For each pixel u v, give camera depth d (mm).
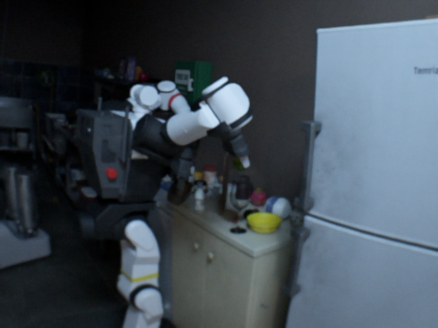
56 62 5562
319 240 891
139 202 1195
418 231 662
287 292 875
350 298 750
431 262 609
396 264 679
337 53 956
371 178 807
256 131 2206
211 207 1583
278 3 2190
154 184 1186
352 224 819
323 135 955
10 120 4617
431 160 686
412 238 668
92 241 2632
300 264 923
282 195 1949
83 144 1165
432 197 659
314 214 927
